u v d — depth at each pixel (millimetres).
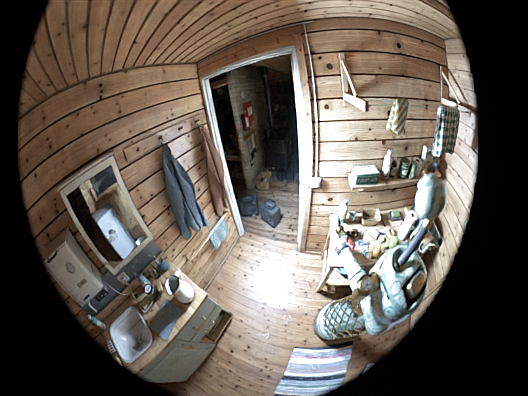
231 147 3185
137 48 482
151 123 818
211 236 1194
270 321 674
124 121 624
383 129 628
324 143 898
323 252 1122
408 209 502
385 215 673
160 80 867
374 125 664
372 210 755
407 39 302
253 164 2902
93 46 217
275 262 1329
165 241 814
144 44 489
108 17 179
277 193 2541
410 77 391
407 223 366
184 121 1083
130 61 556
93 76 379
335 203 978
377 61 526
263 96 3563
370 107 650
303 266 1168
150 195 774
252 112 2738
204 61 1158
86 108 363
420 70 300
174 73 982
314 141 947
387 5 236
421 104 365
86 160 365
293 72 954
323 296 744
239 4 473
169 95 955
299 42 753
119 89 572
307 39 725
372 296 160
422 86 322
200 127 1177
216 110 4934
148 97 786
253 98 2979
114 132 558
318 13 569
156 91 844
